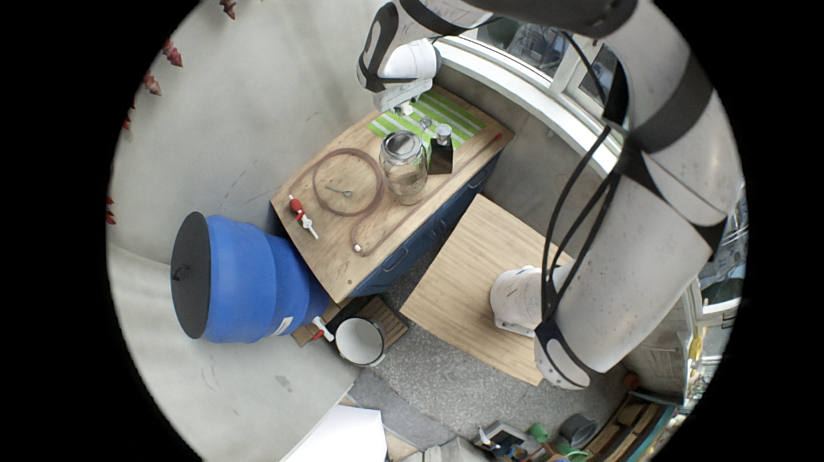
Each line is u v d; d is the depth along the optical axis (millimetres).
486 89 632
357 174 622
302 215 547
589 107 414
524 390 1009
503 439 817
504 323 466
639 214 74
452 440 892
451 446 828
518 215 1119
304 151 602
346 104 588
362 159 638
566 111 453
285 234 809
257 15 124
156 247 190
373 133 670
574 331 129
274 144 478
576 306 139
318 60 375
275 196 608
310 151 624
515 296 369
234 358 355
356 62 471
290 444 242
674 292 54
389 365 1093
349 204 593
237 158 389
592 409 852
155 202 157
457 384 1051
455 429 934
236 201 473
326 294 756
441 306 483
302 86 408
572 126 434
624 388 850
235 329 284
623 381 870
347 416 846
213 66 139
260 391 346
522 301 334
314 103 488
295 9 185
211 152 294
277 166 546
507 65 490
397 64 299
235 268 306
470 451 761
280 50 263
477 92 676
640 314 79
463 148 647
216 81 178
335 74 457
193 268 224
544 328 160
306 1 182
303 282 583
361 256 549
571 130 429
